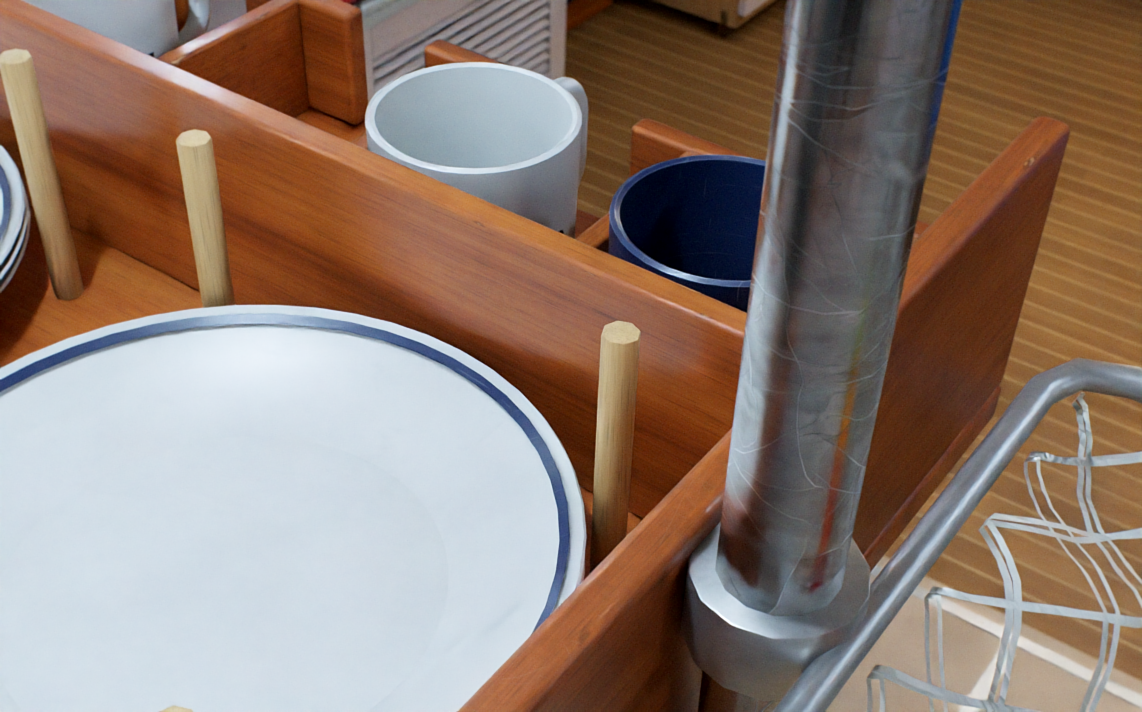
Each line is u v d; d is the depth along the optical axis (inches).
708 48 144.31
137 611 19.38
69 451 21.21
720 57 143.04
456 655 18.57
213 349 22.31
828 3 10.90
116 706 18.25
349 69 29.01
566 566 18.88
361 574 19.95
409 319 22.65
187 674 18.63
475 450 21.06
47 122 25.63
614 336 18.15
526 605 18.70
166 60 26.82
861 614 15.02
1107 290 116.77
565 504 19.60
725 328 19.01
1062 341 111.86
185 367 22.16
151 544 20.27
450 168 22.09
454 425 21.40
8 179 25.42
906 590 15.62
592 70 140.52
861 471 13.99
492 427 21.13
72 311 25.18
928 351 19.87
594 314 20.24
